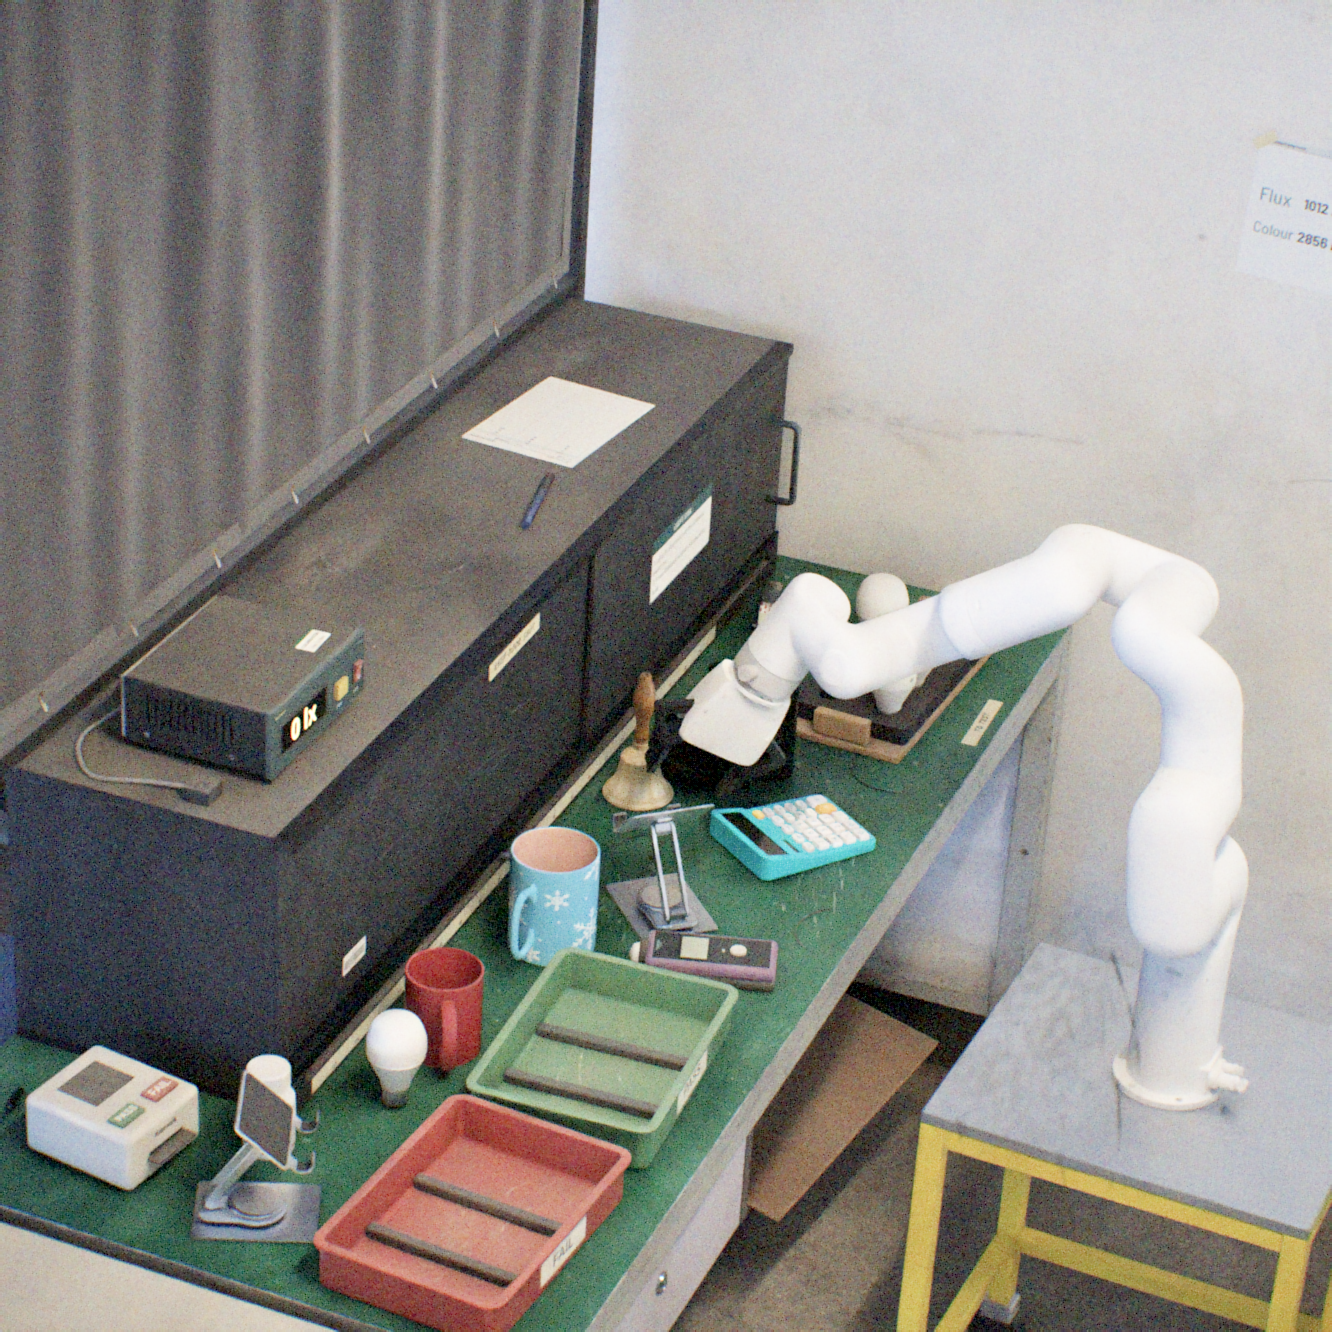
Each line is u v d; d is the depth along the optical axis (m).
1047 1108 3.813
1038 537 4.524
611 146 4.515
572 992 3.700
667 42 4.420
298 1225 3.327
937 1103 3.810
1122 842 4.675
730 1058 3.619
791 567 4.615
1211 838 3.604
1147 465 4.420
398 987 3.668
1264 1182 3.714
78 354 3.335
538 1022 3.634
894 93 4.332
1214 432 4.365
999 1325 4.348
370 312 3.971
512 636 3.785
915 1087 4.886
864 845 3.981
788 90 4.385
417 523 3.937
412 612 3.749
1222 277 4.271
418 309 4.078
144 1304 3.215
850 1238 4.576
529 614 3.778
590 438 4.160
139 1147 3.339
